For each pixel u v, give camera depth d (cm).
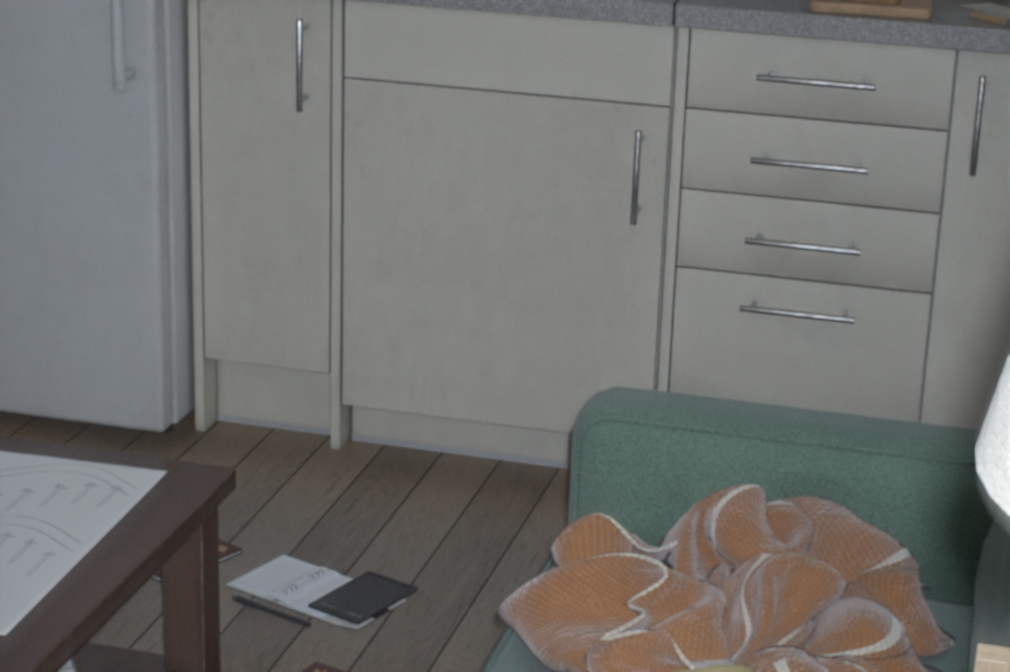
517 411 394.9
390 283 393.4
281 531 372.3
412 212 387.8
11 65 386.1
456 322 392.4
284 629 337.5
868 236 368.3
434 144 382.6
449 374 396.1
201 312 406.6
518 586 354.7
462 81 377.5
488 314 390.3
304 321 401.6
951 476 257.7
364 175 388.0
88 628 249.2
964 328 369.0
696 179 373.1
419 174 385.1
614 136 373.4
